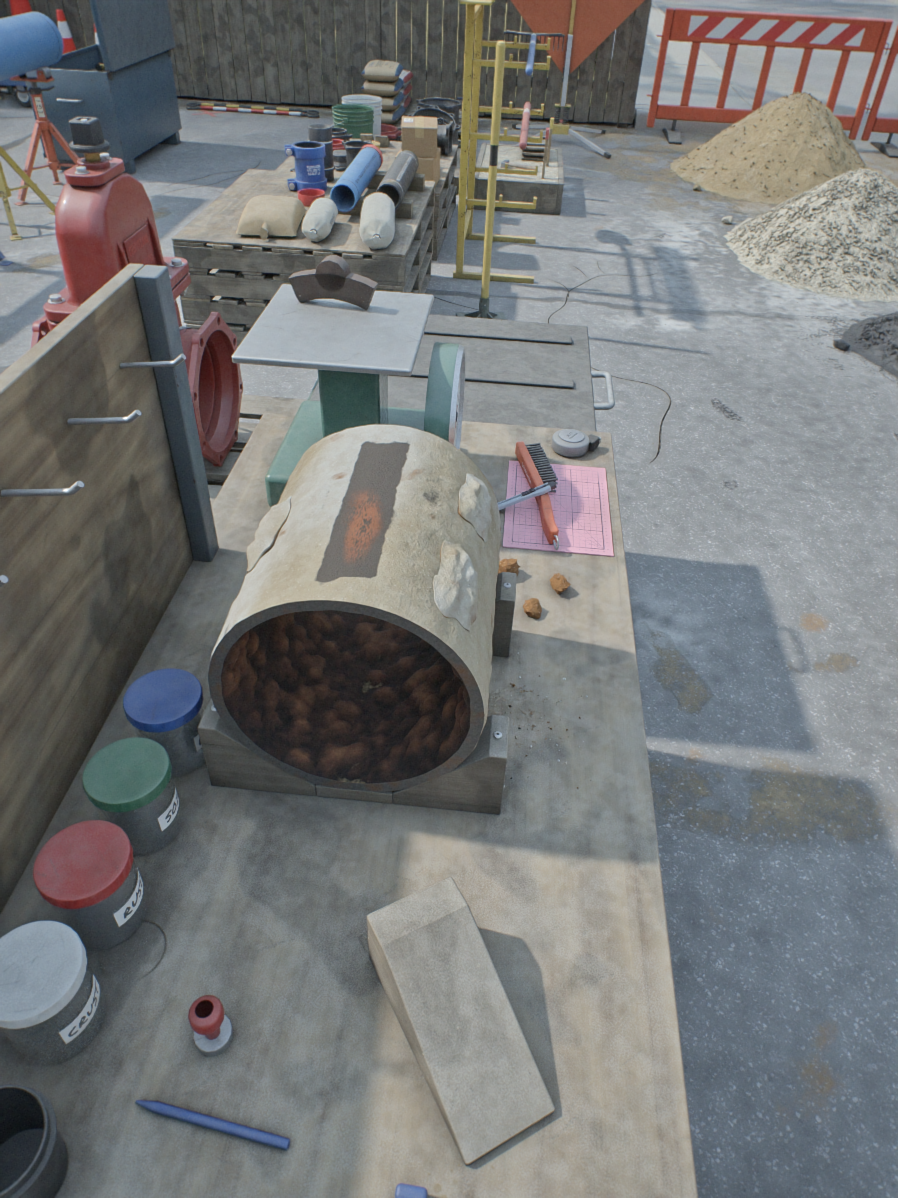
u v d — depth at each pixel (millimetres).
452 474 960
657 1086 734
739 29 7208
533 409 1962
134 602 1081
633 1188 675
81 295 1864
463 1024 722
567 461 1550
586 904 865
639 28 7483
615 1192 673
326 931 832
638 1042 762
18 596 813
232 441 2304
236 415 2322
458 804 939
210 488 2177
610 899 870
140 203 1942
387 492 886
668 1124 712
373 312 1334
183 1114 696
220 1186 665
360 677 1043
